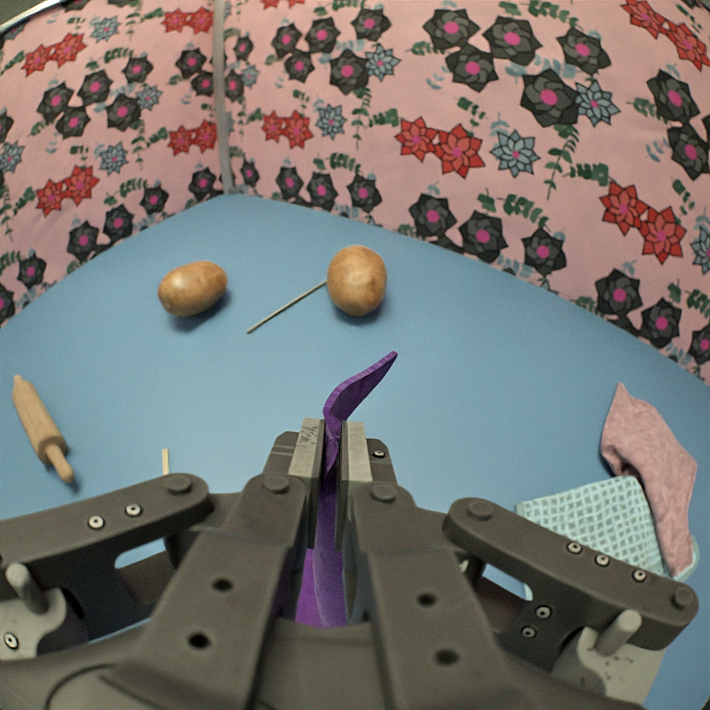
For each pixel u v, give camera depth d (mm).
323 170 607
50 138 329
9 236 350
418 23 317
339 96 481
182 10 355
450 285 475
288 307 426
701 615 93
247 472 264
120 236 603
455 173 466
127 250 575
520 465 271
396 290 460
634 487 205
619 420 288
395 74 403
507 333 402
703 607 99
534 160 377
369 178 563
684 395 322
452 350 377
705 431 271
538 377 349
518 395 330
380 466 83
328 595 117
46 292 478
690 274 294
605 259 390
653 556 168
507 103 344
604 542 188
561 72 262
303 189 667
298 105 535
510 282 494
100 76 335
